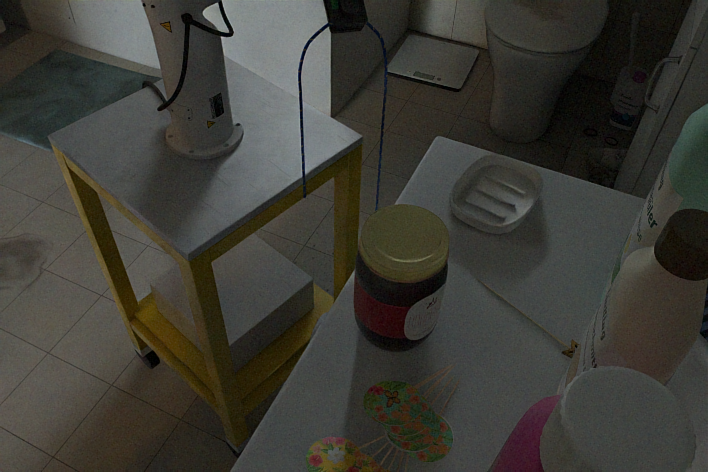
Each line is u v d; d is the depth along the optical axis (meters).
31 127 2.140
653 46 2.285
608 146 2.169
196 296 0.929
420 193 0.738
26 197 1.919
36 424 1.417
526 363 0.584
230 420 1.214
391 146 2.134
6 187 1.948
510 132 2.143
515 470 0.290
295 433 0.531
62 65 2.408
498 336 0.604
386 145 2.137
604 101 2.355
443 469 0.513
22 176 1.984
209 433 1.417
